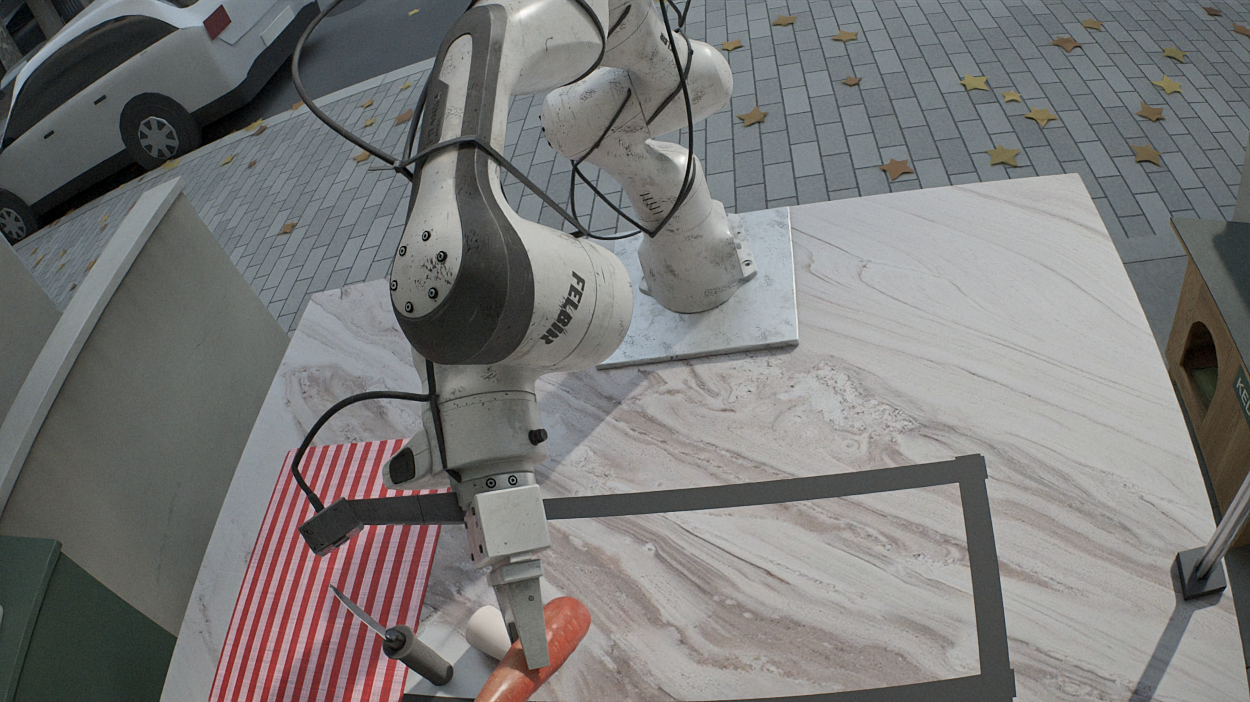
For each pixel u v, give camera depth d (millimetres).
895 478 933
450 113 490
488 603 984
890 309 1109
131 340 1852
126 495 1757
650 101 959
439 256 446
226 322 2259
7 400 1904
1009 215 1159
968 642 768
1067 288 1031
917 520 886
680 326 1192
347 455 1236
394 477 587
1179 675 641
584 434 1125
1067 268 1054
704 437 1061
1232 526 605
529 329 482
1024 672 721
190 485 2009
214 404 2163
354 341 1433
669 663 864
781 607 870
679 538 971
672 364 1164
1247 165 1653
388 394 550
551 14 536
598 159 1017
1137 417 863
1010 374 973
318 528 518
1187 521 750
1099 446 860
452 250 446
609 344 552
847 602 848
